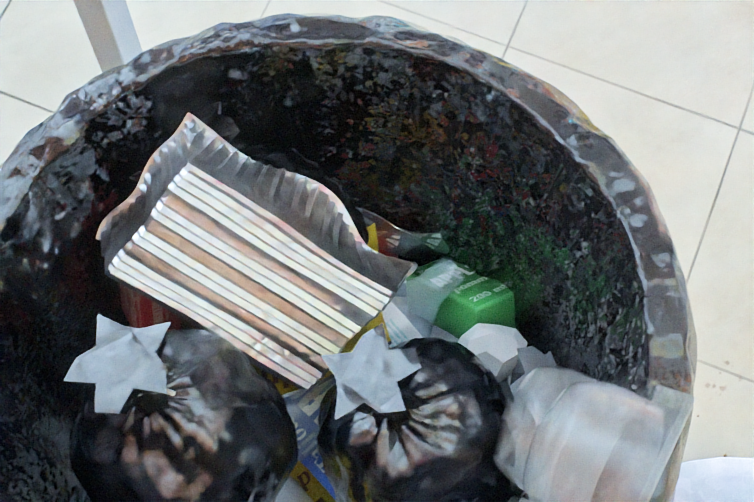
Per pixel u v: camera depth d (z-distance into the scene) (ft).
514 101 2.624
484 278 3.312
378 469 2.680
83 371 2.387
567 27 5.159
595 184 2.565
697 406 4.584
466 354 2.854
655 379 2.405
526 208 2.868
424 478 2.697
